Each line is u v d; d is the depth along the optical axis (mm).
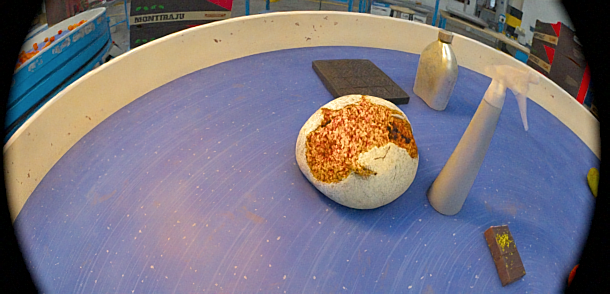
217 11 1114
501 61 856
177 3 998
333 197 386
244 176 441
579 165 507
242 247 344
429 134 557
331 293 301
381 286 307
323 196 419
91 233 319
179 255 323
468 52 909
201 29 710
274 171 454
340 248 351
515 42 2264
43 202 337
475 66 919
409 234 367
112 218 349
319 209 400
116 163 441
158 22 1010
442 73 573
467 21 2296
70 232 309
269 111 587
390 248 350
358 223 382
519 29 2283
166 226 355
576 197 406
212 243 344
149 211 371
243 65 768
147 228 347
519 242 338
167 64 673
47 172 397
